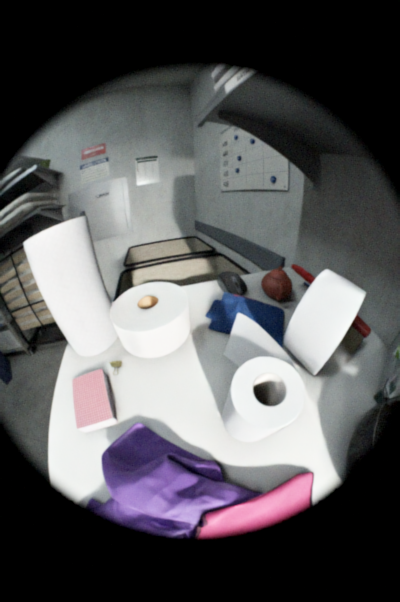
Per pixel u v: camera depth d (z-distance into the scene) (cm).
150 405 18.7
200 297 40.1
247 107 14.4
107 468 8.5
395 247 14.4
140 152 101.3
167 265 102.0
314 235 41.4
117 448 11.8
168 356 25.9
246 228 79.9
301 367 21.5
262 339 18.6
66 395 17.7
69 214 107.7
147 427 15.5
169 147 106.2
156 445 13.8
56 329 157.8
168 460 10.5
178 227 155.2
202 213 135.7
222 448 13.6
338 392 15.8
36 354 119.5
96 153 85.9
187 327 28.8
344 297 13.5
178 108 80.5
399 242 12.7
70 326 20.8
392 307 17.9
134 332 22.1
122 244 145.2
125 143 90.9
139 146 97.3
